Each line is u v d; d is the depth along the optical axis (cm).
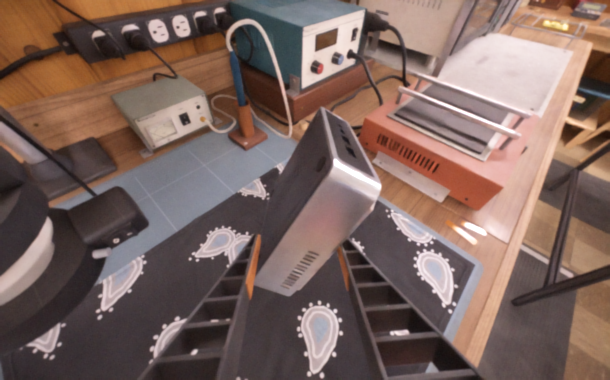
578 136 185.8
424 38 65.7
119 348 24.2
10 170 11.4
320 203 12.0
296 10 45.2
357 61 59.6
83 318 25.9
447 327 26.7
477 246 33.8
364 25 52.9
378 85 64.9
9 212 11.3
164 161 42.3
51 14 35.1
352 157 13.3
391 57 75.1
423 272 30.6
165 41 44.4
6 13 32.2
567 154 189.8
